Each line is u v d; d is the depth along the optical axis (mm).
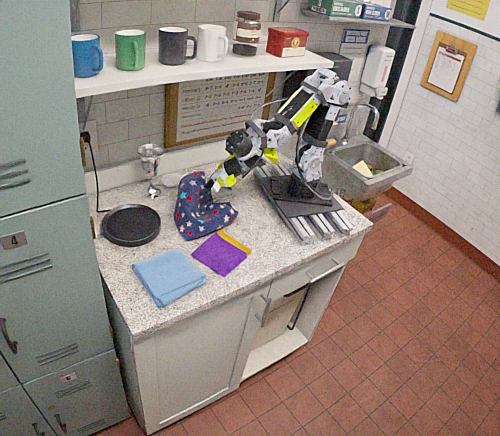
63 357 961
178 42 949
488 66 2034
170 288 944
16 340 826
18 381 918
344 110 1752
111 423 1366
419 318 2053
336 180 1723
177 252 1042
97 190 1196
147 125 1250
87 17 932
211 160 1481
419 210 2838
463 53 2137
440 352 1860
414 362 1808
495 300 2191
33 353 885
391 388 1684
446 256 2520
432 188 2683
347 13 1254
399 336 1945
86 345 986
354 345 1888
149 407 1187
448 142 2462
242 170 1071
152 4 1009
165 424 1370
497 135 2122
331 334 1939
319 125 1110
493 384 1682
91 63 856
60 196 684
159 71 943
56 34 514
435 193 2670
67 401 1102
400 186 2944
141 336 874
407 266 2407
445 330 1985
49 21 496
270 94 1450
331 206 1246
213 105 1331
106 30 984
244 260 1078
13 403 957
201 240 1128
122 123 1193
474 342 1914
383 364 1797
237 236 1157
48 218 695
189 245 1107
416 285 2269
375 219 1767
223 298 978
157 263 1006
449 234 2643
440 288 2259
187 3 1064
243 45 1135
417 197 2825
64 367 989
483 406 1580
